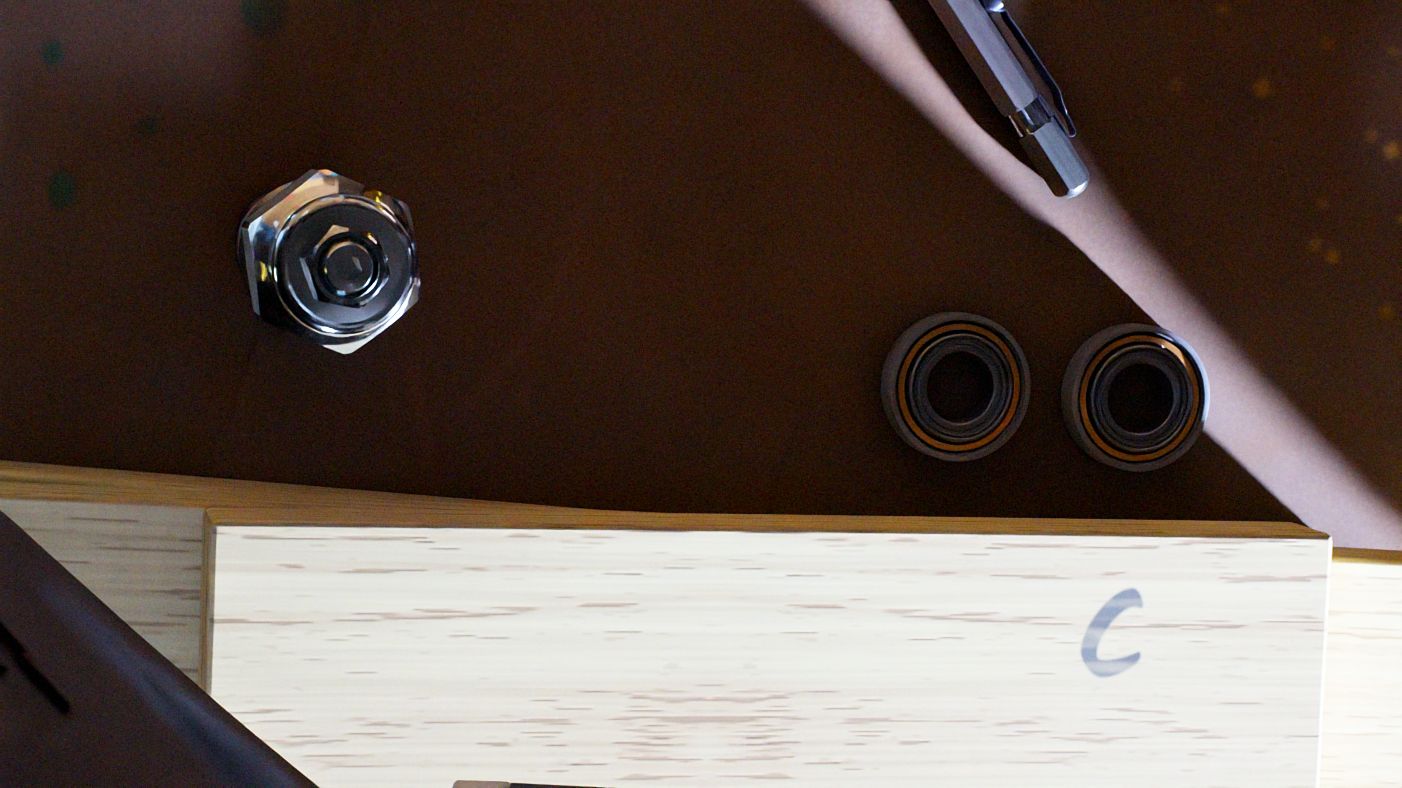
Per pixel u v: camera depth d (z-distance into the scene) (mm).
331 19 598
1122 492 644
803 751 573
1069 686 584
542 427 615
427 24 602
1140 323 641
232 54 594
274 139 598
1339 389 653
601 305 615
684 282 619
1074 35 632
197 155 595
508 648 559
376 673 554
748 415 624
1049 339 637
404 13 601
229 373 600
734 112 618
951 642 578
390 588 553
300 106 598
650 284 617
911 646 576
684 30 614
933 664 578
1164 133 638
